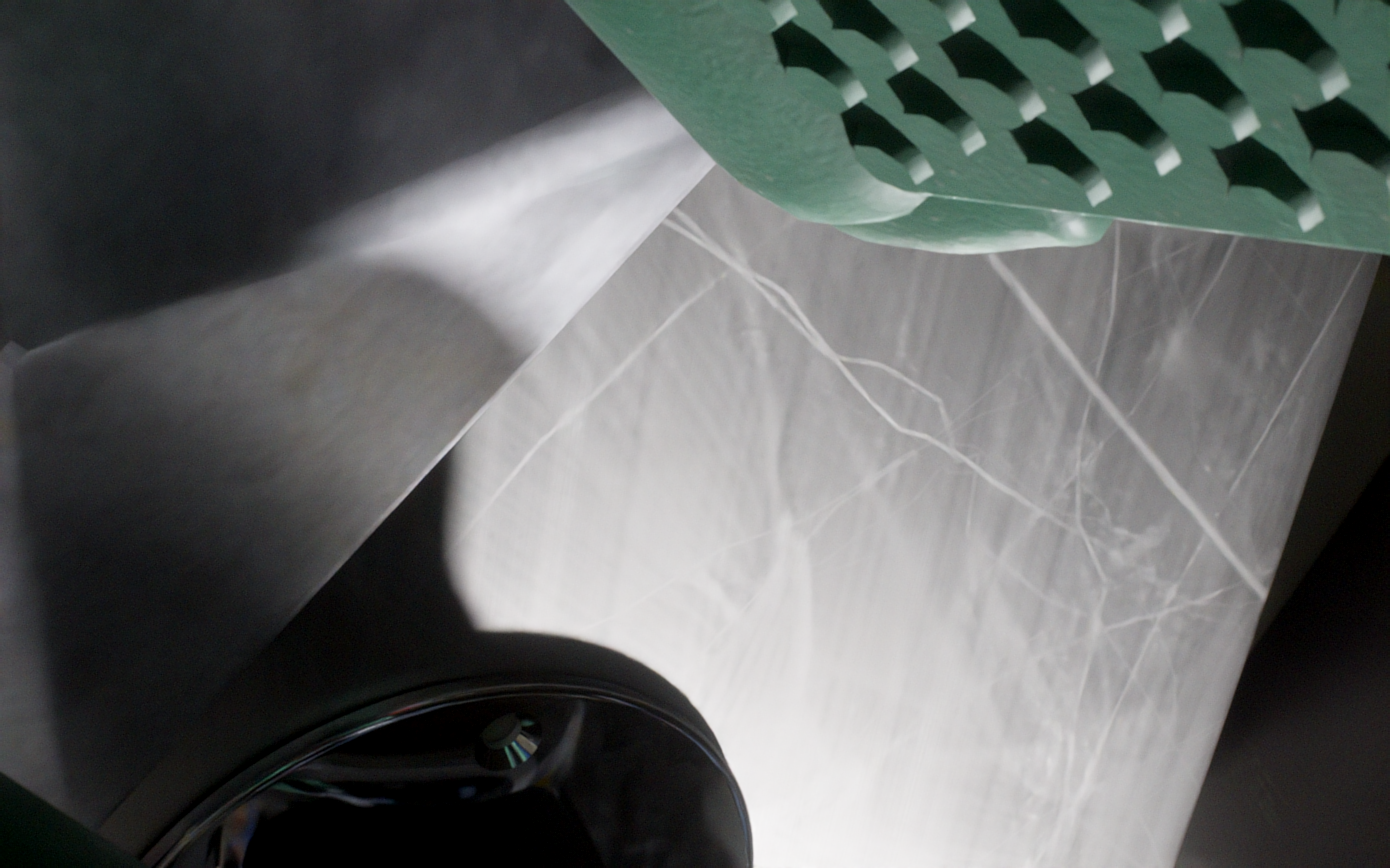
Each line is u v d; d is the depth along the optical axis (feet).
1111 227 0.582
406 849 0.561
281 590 0.443
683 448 0.549
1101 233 0.272
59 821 0.240
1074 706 0.676
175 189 0.353
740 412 0.552
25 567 0.377
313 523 0.434
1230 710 1.201
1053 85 0.221
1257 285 0.621
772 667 0.603
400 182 0.383
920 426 0.584
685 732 0.589
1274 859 1.158
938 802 0.667
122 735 0.438
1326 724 1.156
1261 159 0.214
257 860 0.539
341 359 0.402
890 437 0.581
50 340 0.341
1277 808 1.162
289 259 0.371
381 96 0.378
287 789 0.532
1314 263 0.628
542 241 0.422
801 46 0.252
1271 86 0.198
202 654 0.438
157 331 0.358
